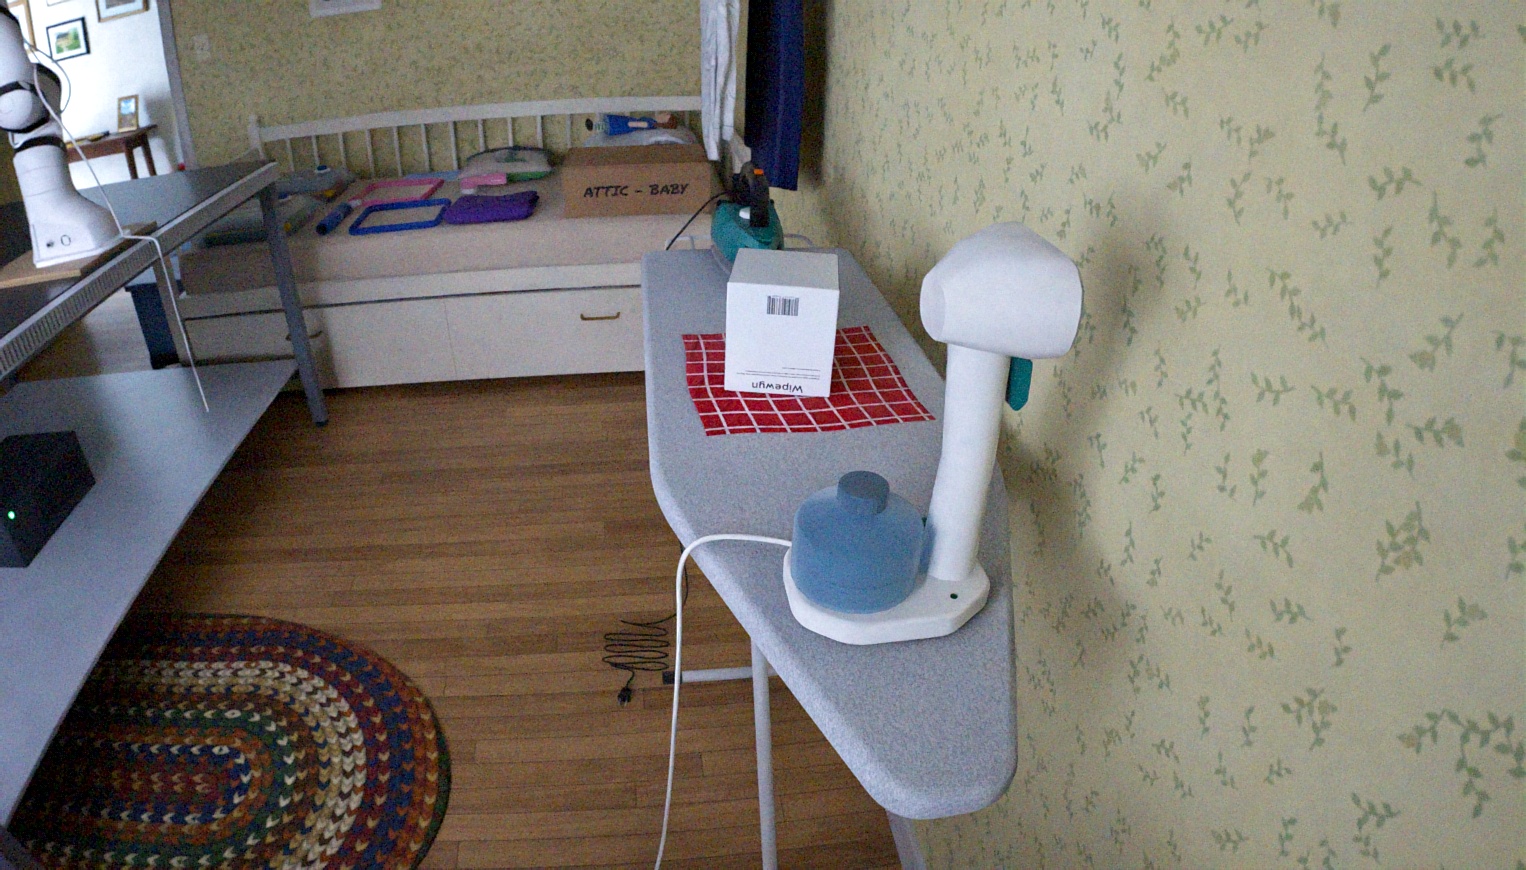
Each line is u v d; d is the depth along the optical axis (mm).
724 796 1383
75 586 1401
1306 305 419
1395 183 337
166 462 1811
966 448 521
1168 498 578
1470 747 299
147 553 1510
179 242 1478
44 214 1199
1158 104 539
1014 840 859
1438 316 322
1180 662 563
